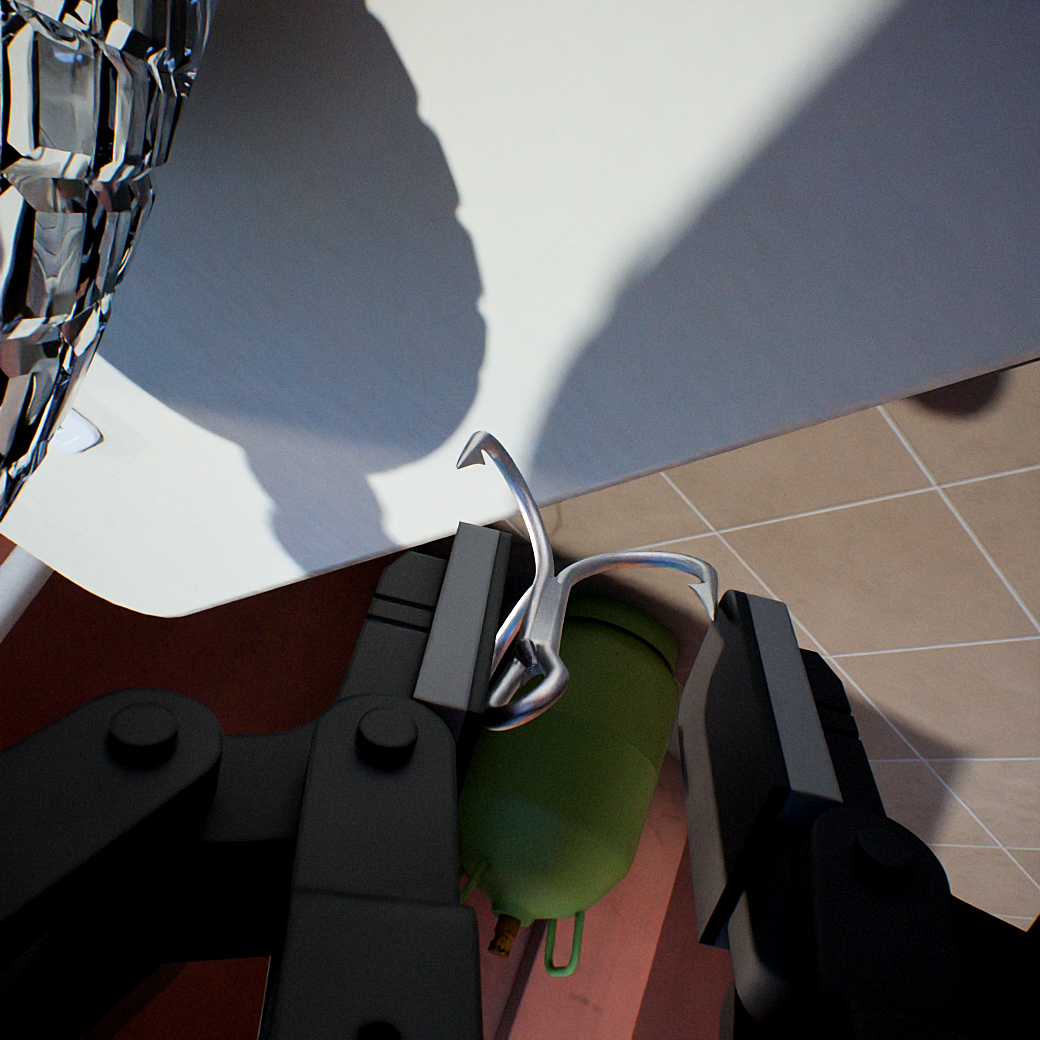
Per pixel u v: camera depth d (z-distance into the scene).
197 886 0.081
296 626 1.634
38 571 0.906
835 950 0.078
